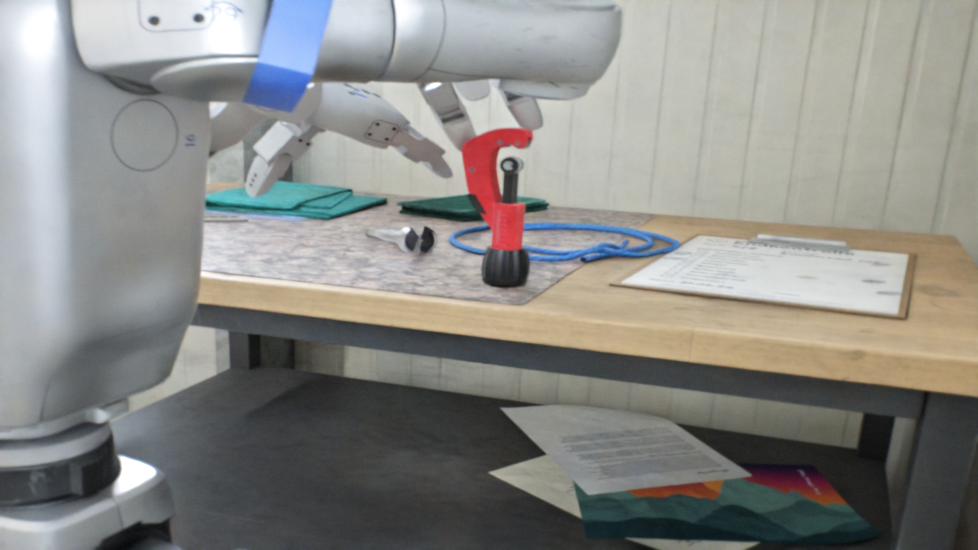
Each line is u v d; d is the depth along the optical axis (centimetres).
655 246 100.6
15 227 43.9
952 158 126.4
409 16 45.3
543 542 96.7
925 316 73.1
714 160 136.2
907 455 138.6
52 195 43.7
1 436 53.6
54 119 42.7
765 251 97.6
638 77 136.6
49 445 53.6
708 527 100.8
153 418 127.3
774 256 94.9
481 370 157.5
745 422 145.1
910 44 124.3
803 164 132.5
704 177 137.4
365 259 87.8
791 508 106.1
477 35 47.2
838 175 131.4
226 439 120.9
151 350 53.6
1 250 44.4
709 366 70.4
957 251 103.6
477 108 145.5
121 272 48.0
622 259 92.6
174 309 52.3
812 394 68.5
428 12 45.7
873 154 129.3
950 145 126.1
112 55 42.0
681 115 136.1
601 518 102.1
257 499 104.2
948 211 128.2
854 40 126.3
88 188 44.9
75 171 44.1
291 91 44.0
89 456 55.3
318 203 115.9
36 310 45.3
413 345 78.0
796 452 122.8
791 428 143.1
